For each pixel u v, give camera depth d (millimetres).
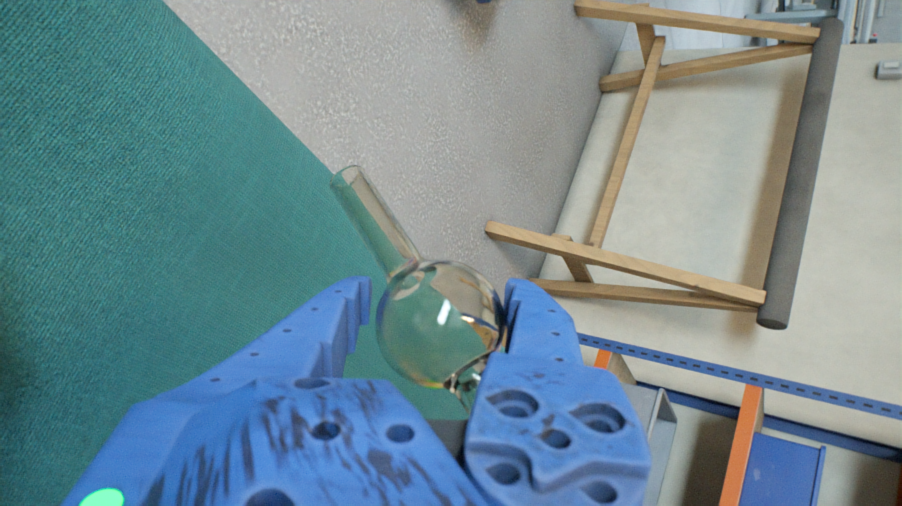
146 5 171
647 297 2147
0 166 149
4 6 140
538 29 2267
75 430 176
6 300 156
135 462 70
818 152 2005
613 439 66
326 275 247
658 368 2221
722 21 2309
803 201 1936
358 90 1500
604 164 2749
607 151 2776
